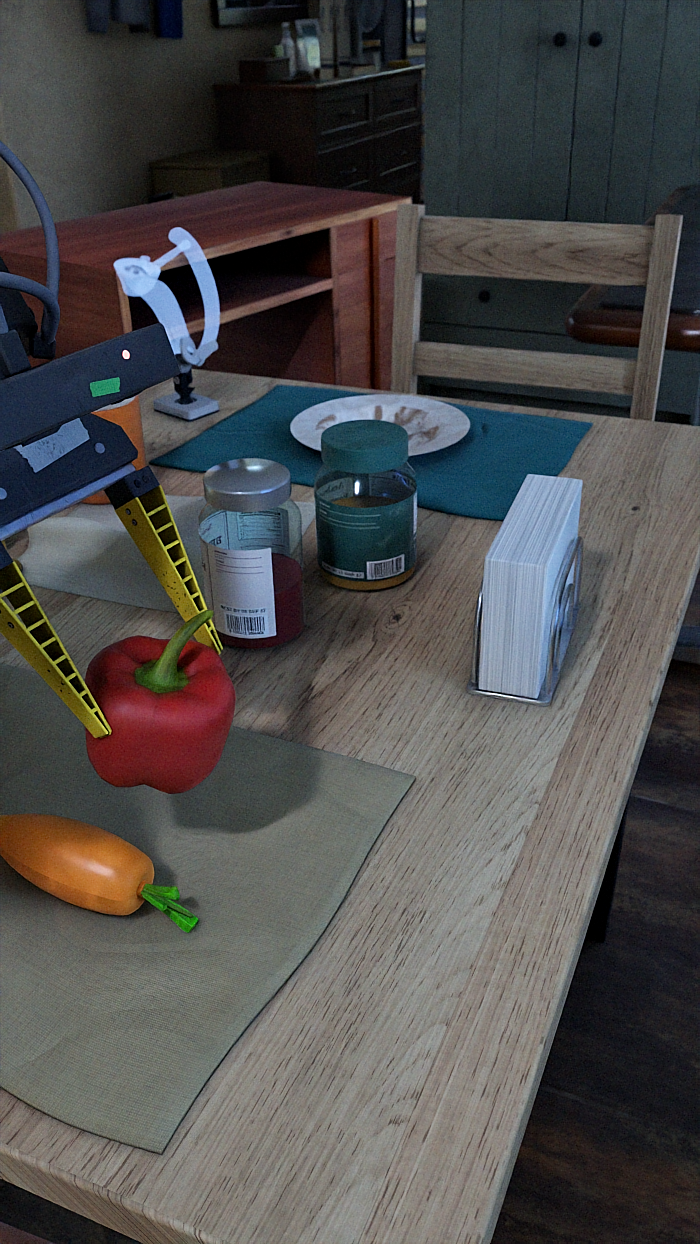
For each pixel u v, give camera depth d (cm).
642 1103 128.9
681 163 279.0
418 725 71.4
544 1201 118.8
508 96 288.5
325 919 56.1
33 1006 51.8
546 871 59.3
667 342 162.7
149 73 405.6
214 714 52.9
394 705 73.4
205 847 61.4
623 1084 131.2
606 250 147.7
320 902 57.2
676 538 94.4
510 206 302.3
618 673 76.2
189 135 437.0
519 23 278.8
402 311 160.2
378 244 239.4
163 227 222.2
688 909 155.6
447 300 323.5
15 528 50.8
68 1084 48.0
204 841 61.8
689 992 142.8
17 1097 47.8
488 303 318.6
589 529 96.4
